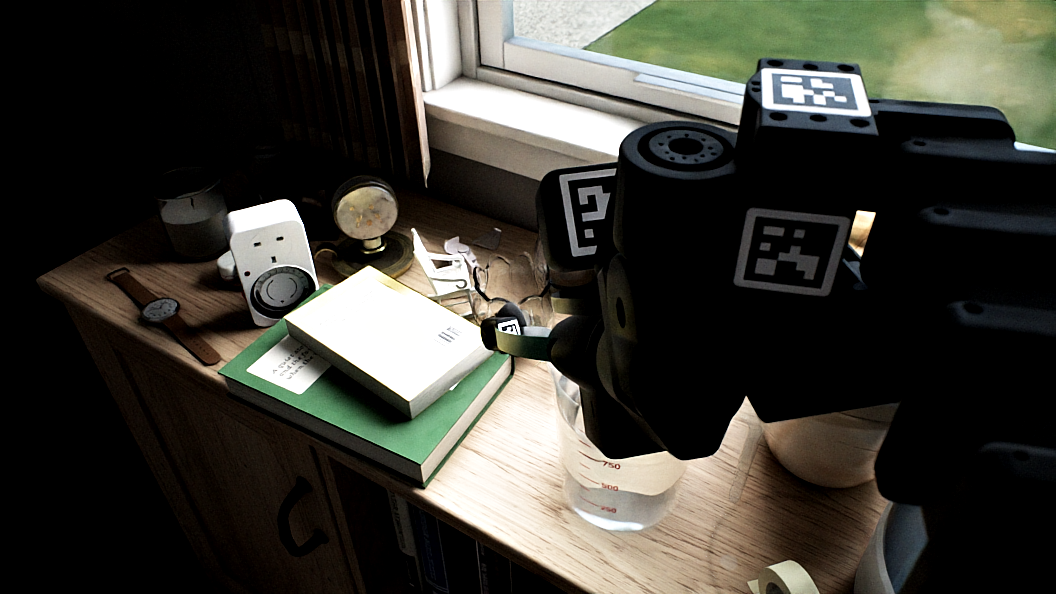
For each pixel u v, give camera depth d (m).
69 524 1.465
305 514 0.852
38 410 1.421
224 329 0.812
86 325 0.915
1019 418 0.135
